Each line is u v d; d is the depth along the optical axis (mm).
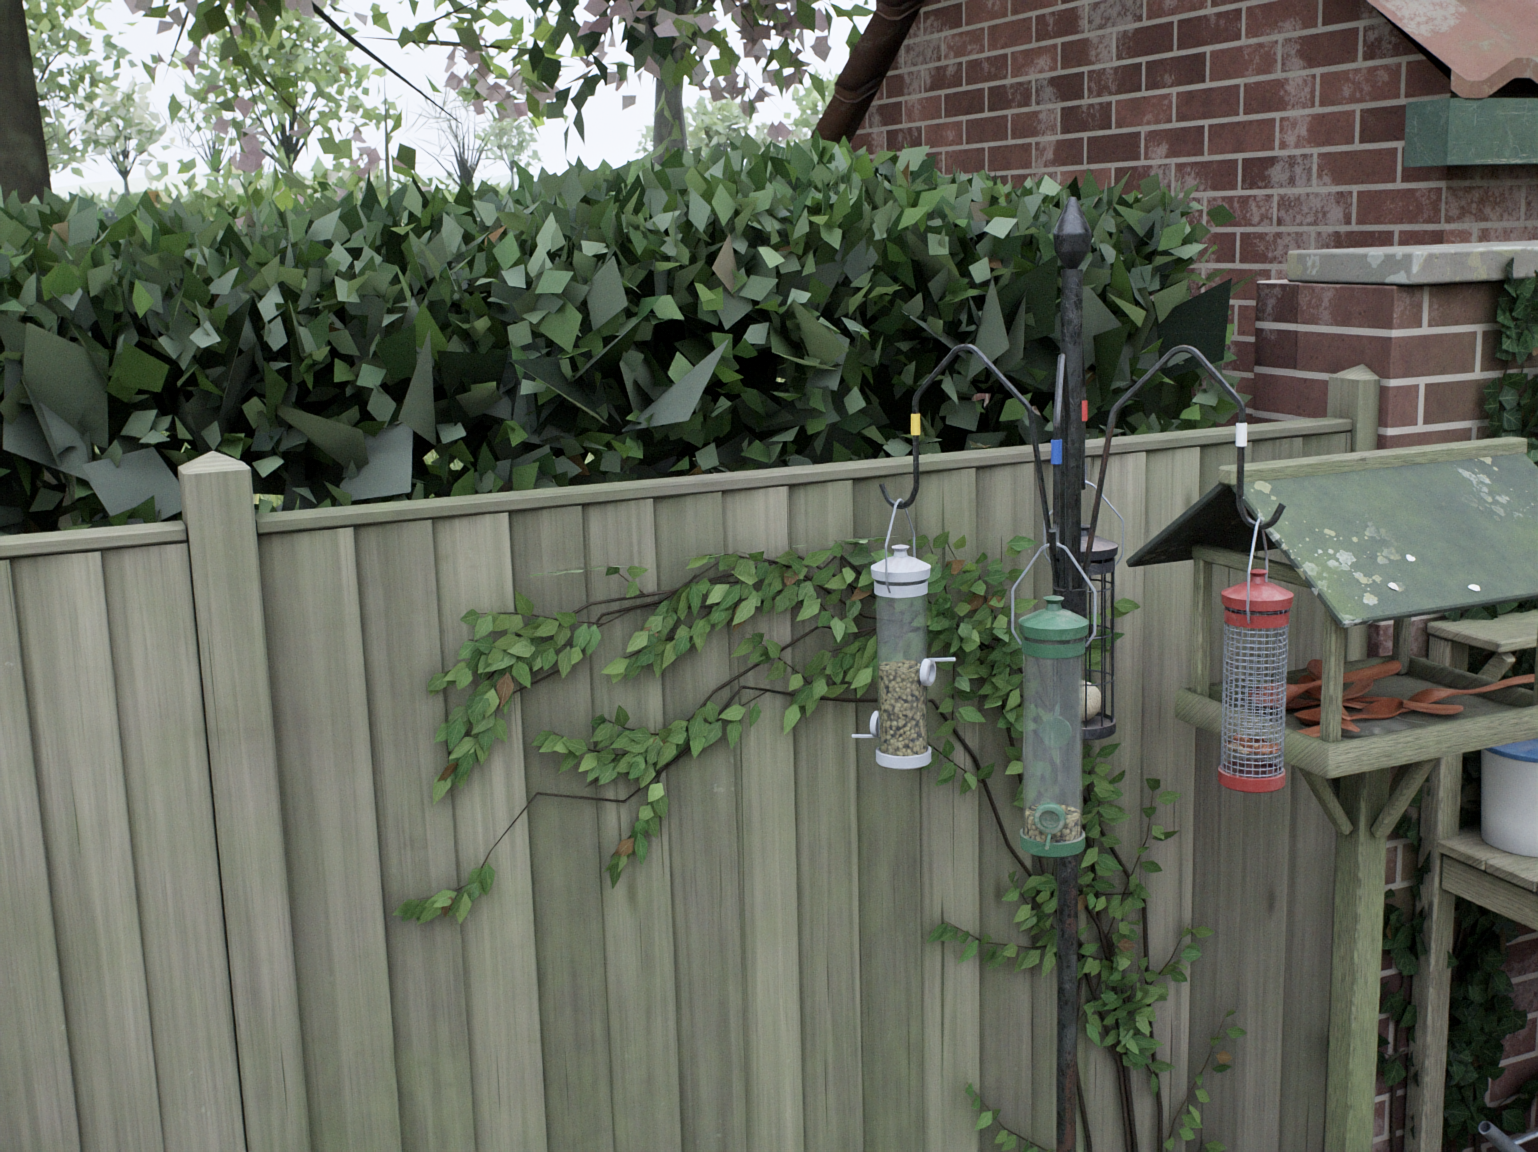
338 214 2322
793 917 2398
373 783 2135
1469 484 2212
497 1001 2248
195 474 1961
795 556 2275
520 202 2667
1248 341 3583
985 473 2407
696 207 2444
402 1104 2224
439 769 2155
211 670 2006
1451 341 2647
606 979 2303
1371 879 2302
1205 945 2712
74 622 1954
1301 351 2787
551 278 2336
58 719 1969
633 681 2239
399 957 2186
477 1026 2247
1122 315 2778
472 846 2199
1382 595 2007
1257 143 3493
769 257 2440
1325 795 2259
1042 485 2008
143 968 2050
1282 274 3466
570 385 2342
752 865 2366
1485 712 2262
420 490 2305
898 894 2464
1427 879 2784
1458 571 2071
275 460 2226
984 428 3058
